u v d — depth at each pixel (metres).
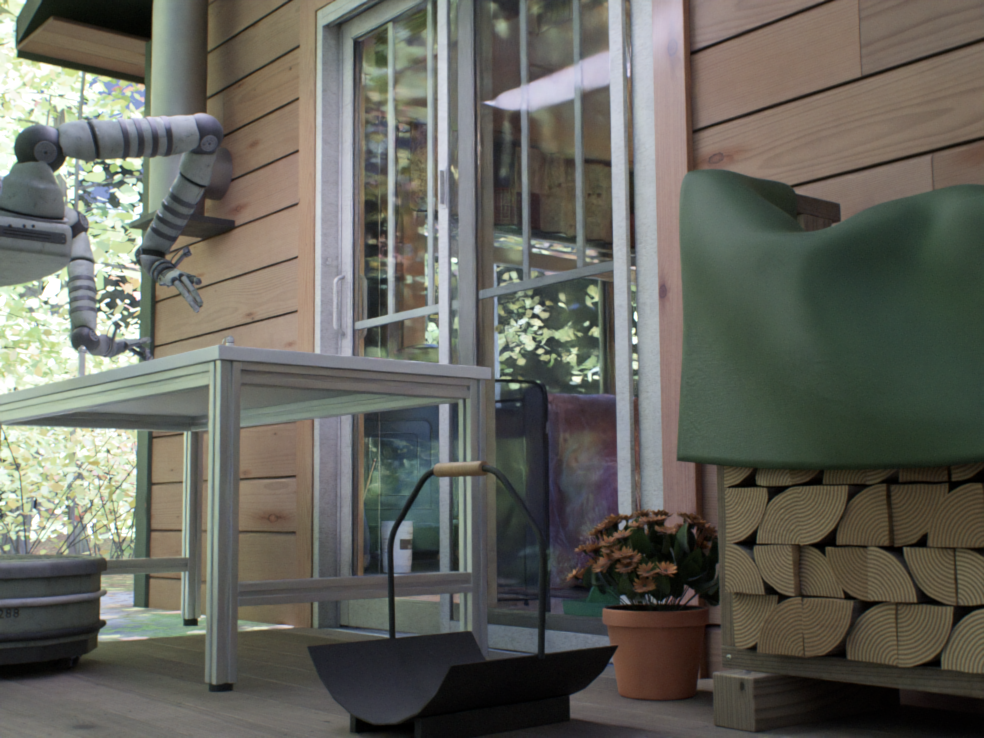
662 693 2.411
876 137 2.474
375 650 2.249
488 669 1.957
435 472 2.223
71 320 3.616
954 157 2.339
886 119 2.459
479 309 3.428
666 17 2.914
